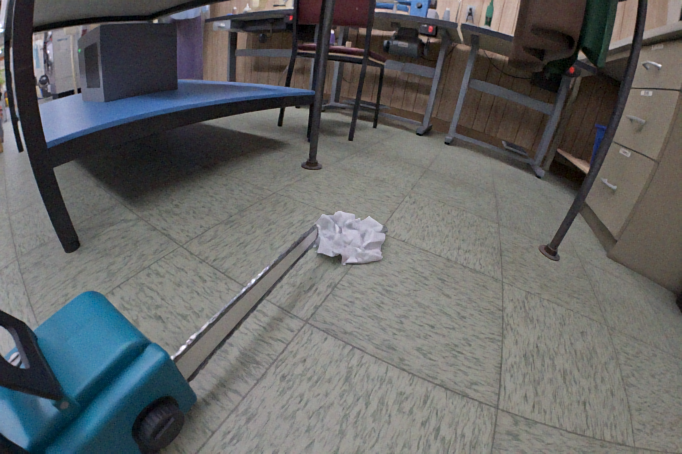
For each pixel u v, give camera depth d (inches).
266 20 68.31
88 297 7.71
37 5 14.81
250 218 23.25
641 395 11.09
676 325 17.41
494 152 70.00
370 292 17.95
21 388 2.91
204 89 32.76
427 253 22.67
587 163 54.69
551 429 10.32
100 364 5.90
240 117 58.35
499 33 43.44
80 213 19.80
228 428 9.55
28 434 3.15
